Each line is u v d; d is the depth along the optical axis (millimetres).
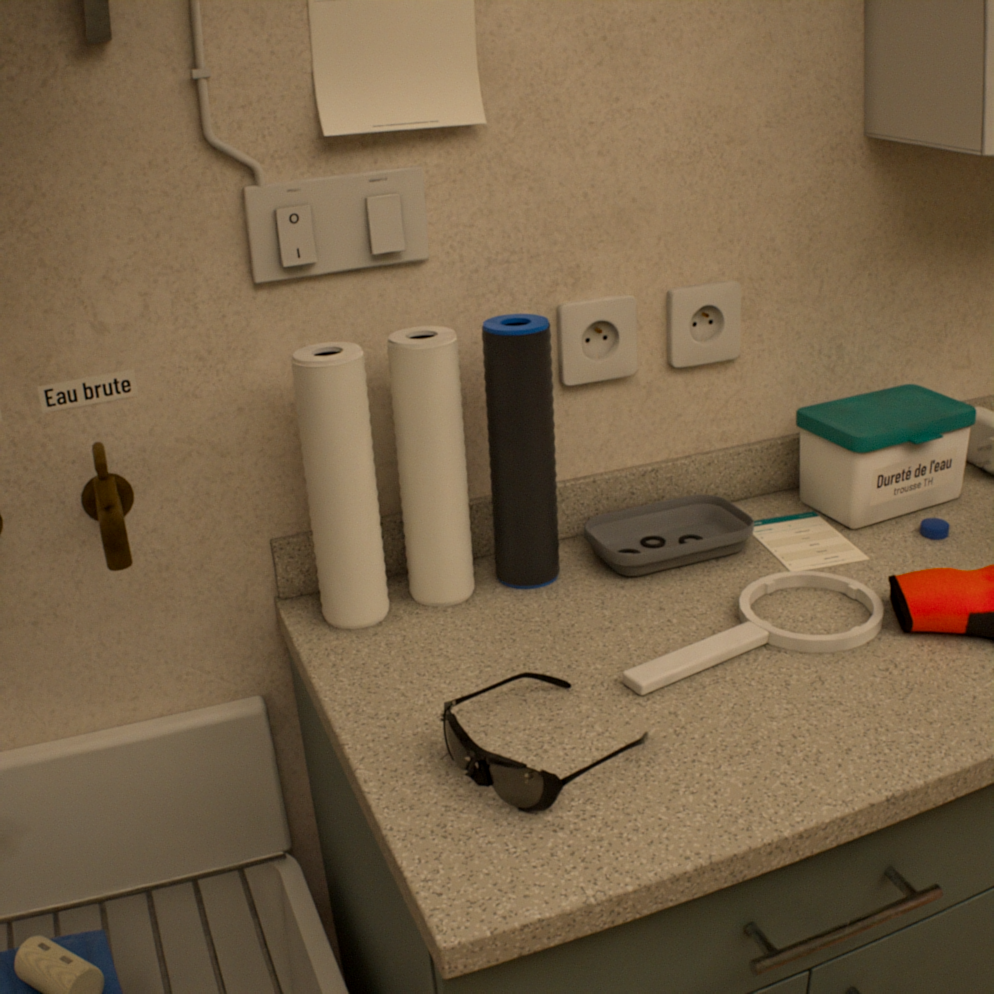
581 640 990
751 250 1151
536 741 857
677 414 1189
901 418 1155
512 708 900
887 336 1254
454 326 1066
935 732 829
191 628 1078
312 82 939
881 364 1265
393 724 888
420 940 749
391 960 896
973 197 1231
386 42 948
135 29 871
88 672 1055
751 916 805
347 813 949
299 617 1055
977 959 955
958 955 938
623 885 707
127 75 882
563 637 997
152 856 1117
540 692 919
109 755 1060
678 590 1062
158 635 1068
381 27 941
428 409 984
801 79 1101
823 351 1229
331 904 1231
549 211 1059
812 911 830
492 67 989
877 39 1089
